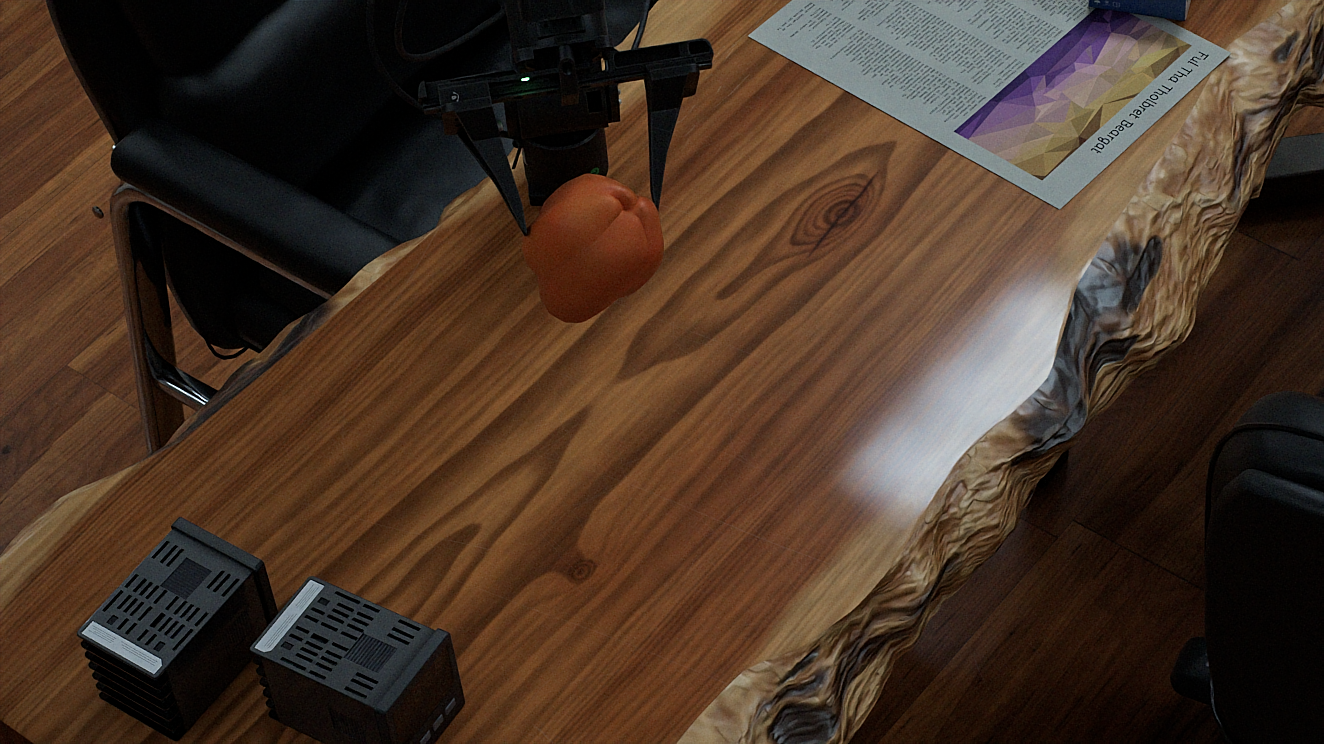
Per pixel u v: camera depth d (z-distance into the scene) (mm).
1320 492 1925
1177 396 3176
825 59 2404
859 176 2319
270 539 2127
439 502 2139
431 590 2089
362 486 2153
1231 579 2050
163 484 2167
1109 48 2391
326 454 2175
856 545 2089
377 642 1975
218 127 2596
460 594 2085
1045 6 2427
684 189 2322
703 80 2399
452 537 2118
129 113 2611
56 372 3307
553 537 2111
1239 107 2359
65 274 3403
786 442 2153
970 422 2153
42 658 2073
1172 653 2963
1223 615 2094
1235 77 2370
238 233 2457
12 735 2048
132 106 2607
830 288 2246
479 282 2274
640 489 2134
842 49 2410
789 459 2142
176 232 2690
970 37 2410
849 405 2171
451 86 1841
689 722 2003
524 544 2109
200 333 2765
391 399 2204
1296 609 2022
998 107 2356
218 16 2558
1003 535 2127
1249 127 2355
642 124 2372
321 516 2138
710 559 2090
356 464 2167
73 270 3406
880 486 2121
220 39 2573
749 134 2356
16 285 3397
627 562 2093
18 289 3393
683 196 2318
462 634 2062
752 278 2257
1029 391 2168
